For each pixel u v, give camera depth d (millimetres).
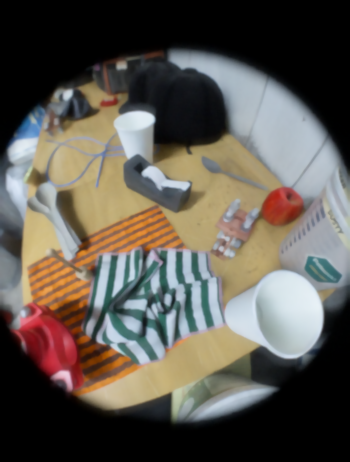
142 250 281
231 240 257
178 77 352
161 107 394
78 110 557
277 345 170
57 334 165
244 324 178
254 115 397
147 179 352
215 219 345
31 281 275
